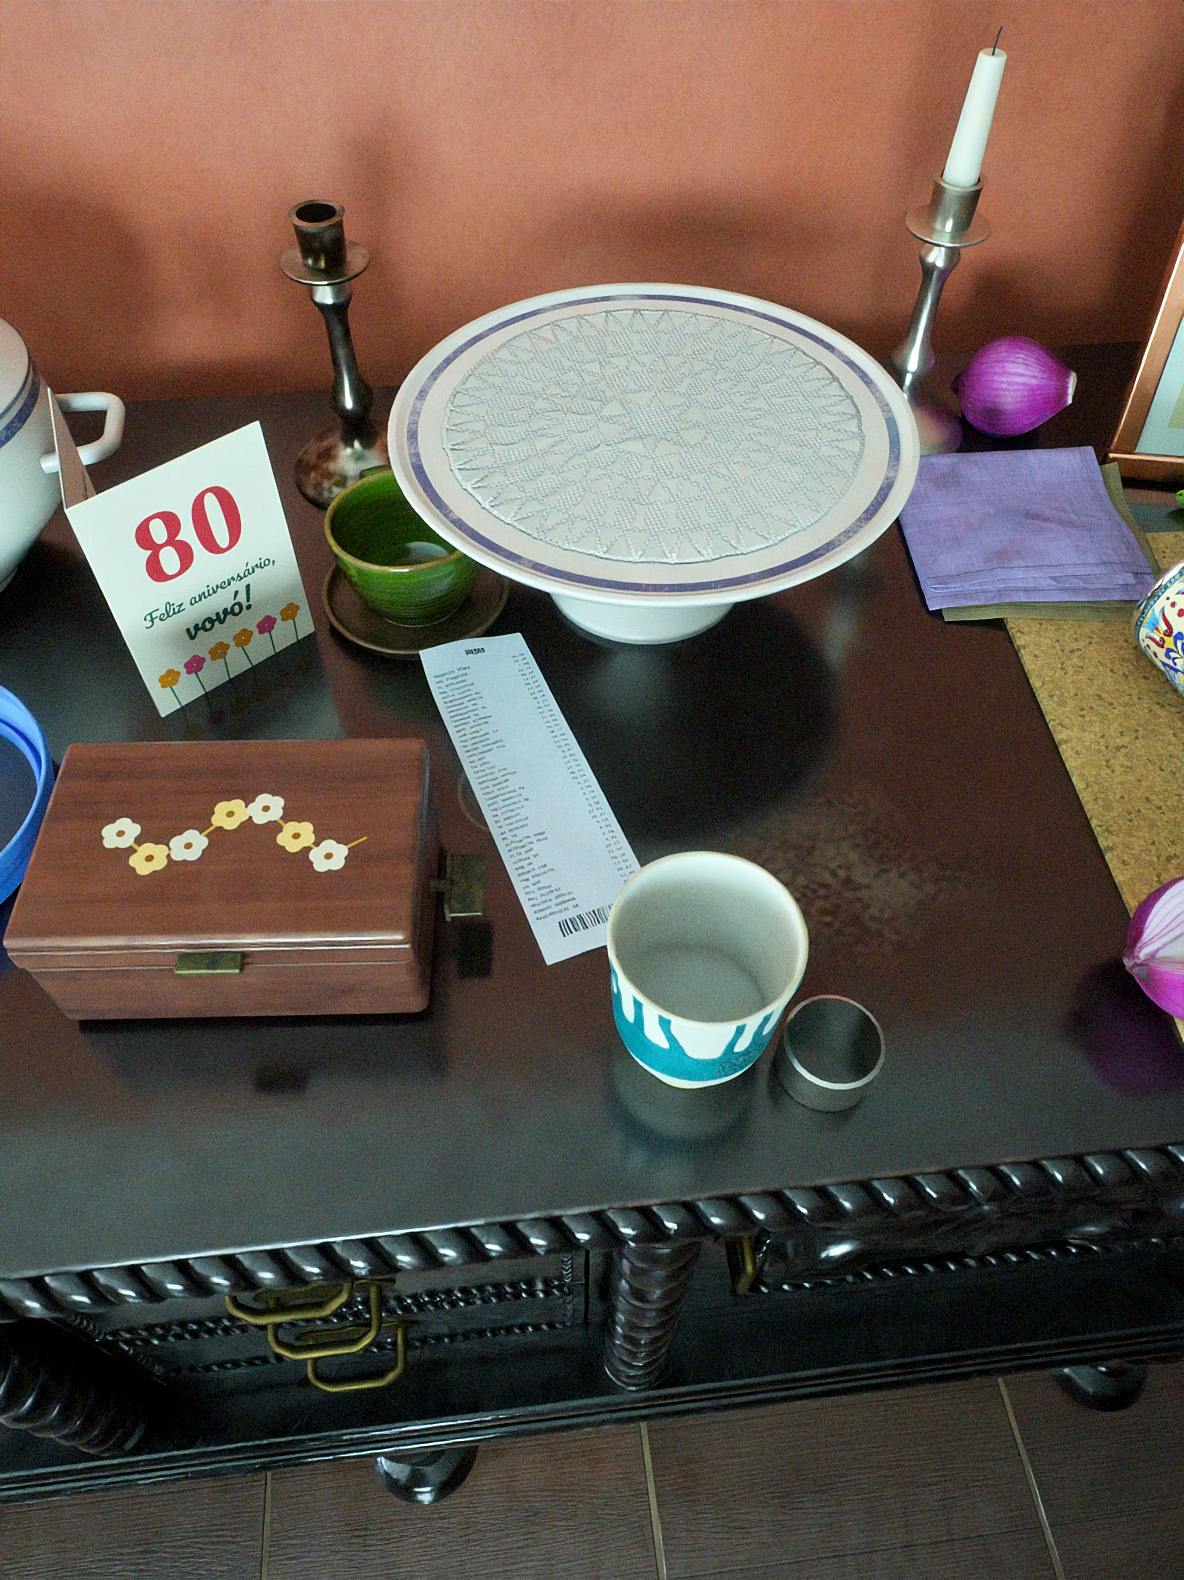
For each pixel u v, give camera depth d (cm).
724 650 66.8
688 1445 124.6
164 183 77.3
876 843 58.3
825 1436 125.2
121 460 77.7
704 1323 98.7
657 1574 117.4
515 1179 47.6
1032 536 71.3
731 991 51.3
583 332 67.5
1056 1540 119.4
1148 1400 127.6
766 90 76.9
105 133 74.4
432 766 61.3
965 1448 124.5
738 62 75.3
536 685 64.9
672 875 46.5
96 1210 46.7
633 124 77.7
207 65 71.9
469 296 86.4
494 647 66.4
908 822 59.1
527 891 56.3
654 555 55.2
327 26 71.0
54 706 63.8
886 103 78.5
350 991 49.5
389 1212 46.7
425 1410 94.5
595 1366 96.6
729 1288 90.1
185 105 73.6
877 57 76.1
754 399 63.3
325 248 63.6
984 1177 48.1
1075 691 64.4
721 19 73.2
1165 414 74.1
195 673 63.1
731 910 48.1
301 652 66.5
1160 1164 48.7
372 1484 122.2
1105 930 55.2
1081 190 85.2
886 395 63.7
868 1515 120.7
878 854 57.9
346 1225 46.4
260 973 47.9
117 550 54.7
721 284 87.9
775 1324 98.7
